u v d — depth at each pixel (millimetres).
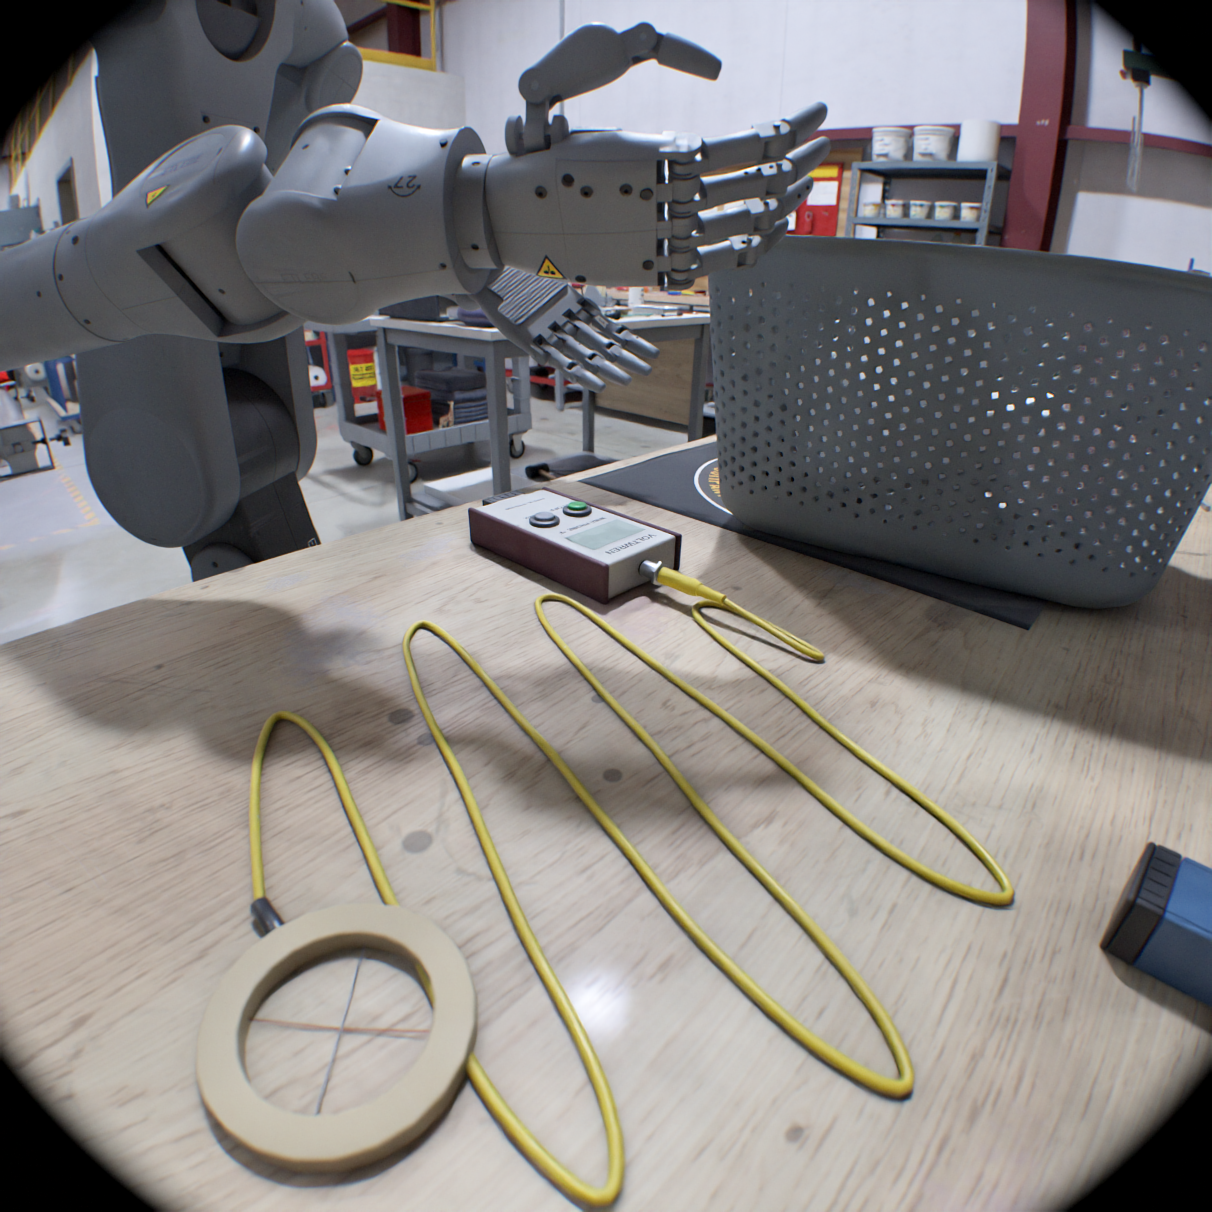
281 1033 176
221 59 494
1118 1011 180
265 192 298
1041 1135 150
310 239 291
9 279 349
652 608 412
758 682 342
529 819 256
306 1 570
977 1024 182
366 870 231
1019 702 329
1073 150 2944
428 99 5500
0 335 370
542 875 232
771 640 380
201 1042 164
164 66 449
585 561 412
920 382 384
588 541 435
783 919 217
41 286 345
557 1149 154
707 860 240
